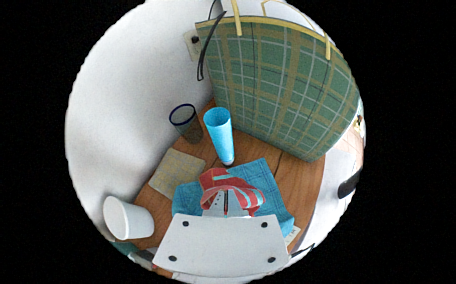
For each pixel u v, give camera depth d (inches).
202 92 18.50
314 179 9.37
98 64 4.55
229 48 6.75
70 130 3.51
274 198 9.65
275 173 11.17
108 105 7.33
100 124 7.07
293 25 2.90
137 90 9.53
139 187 13.31
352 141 34.59
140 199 11.86
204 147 14.65
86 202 4.73
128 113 9.58
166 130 15.01
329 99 4.60
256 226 3.03
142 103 10.63
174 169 13.41
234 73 8.42
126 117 9.51
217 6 11.09
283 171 11.01
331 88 4.01
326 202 10.40
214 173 11.92
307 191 8.96
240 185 10.40
